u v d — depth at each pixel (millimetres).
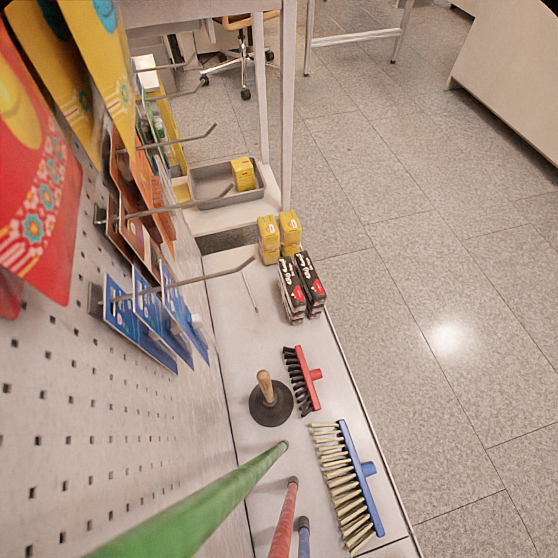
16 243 117
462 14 2672
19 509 128
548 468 851
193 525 115
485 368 1005
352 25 2533
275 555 276
